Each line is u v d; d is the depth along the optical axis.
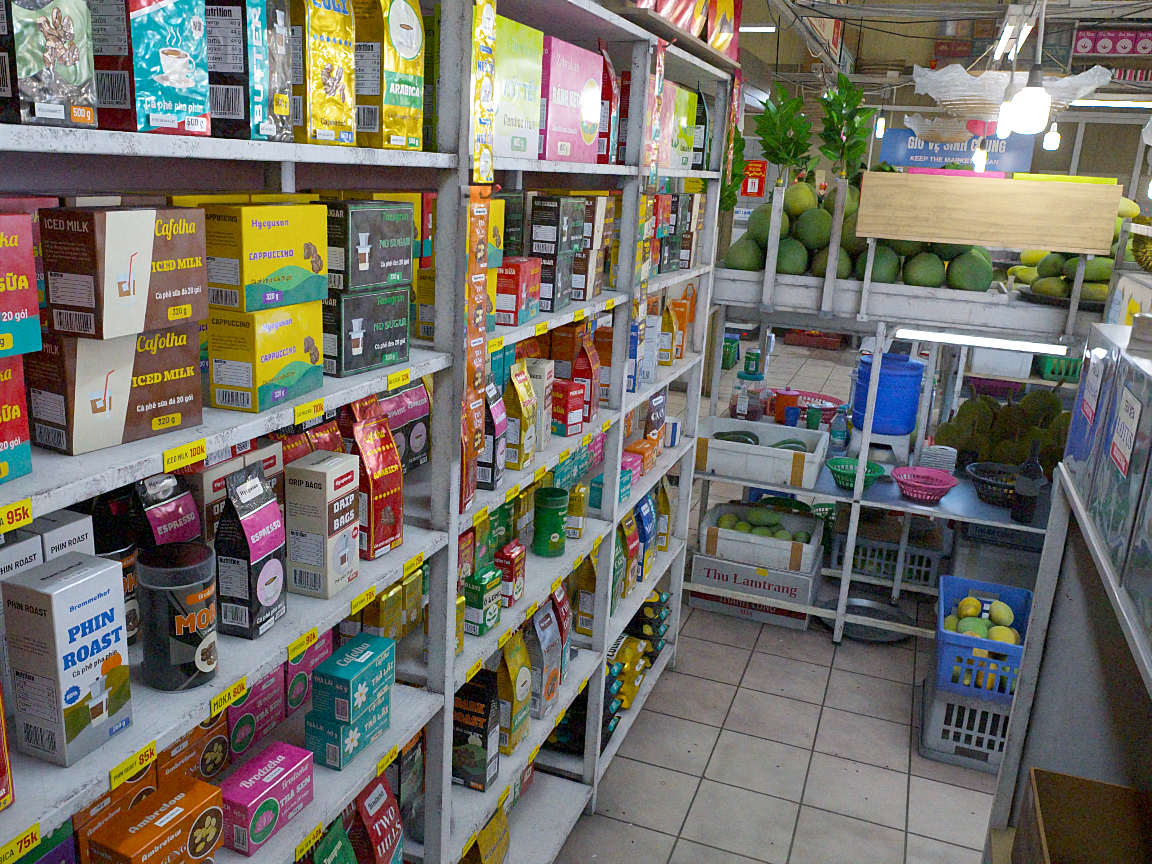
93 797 0.928
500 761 2.135
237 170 1.501
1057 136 7.557
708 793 2.910
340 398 1.233
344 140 1.239
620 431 2.482
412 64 1.323
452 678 1.696
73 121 0.851
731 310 4.235
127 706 1.008
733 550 4.031
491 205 1.631
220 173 1.467
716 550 4.057
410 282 1.402
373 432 1.461
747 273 3.674
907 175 3.219
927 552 4.251
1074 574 1.801
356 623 1.787
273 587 1.236
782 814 2.833
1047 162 9.970
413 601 1.872
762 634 3.941
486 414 1.777
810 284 3.603
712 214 3.189
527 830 2.552
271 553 1.223
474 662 1.788
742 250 3.687
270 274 1.108
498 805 2.011
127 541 1.143
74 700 0.939
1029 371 5.347
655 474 2.955
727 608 4.089
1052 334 3.357
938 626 3.136
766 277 3.612
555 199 1.930
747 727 3.270
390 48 1.278
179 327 1.003
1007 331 3.405
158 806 1.116
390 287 1.365
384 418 1.484
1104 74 9.423
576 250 2.056
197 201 1.228
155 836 1.067
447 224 1.472
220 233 1.067
